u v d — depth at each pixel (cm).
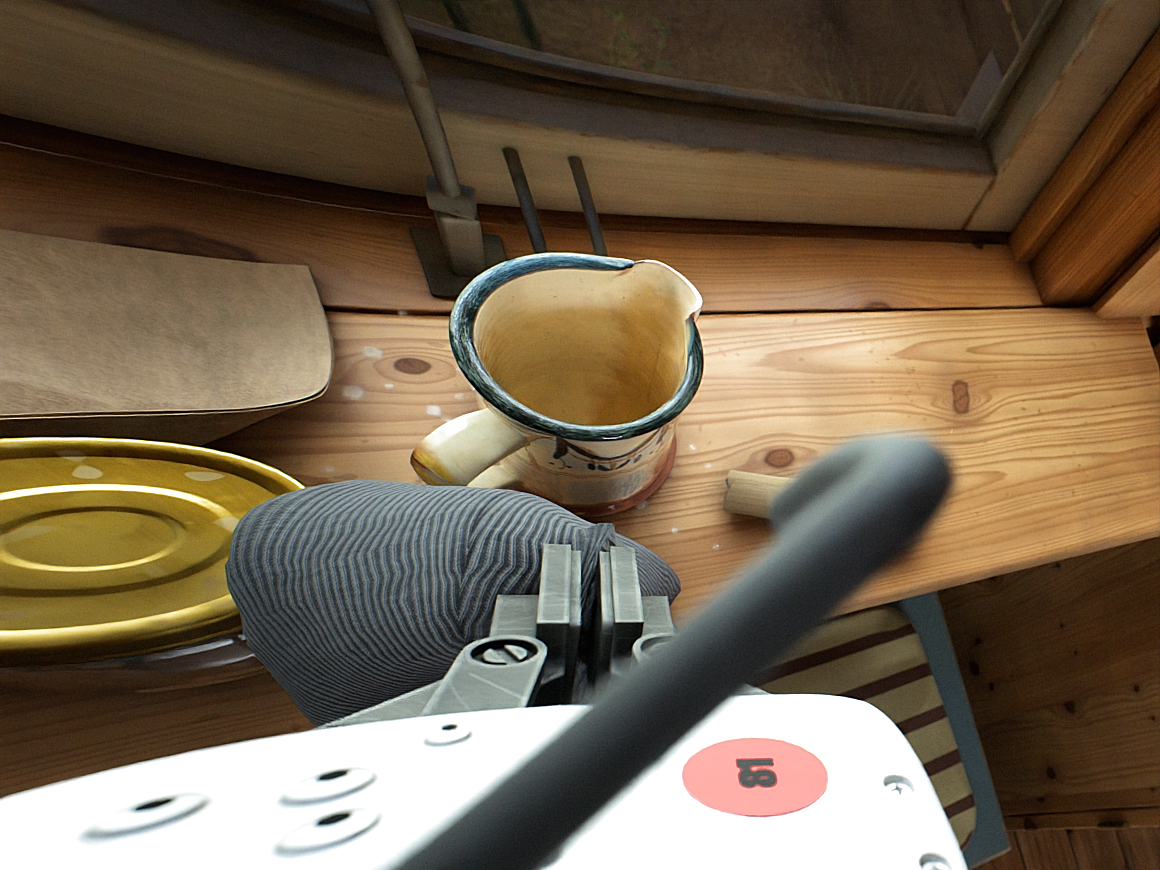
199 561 26.5
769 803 11.9
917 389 48.5
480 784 11.1
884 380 47.6
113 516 26.3
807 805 12.1
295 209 36.7
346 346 35.6
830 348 46.5
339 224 37.1
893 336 48.9
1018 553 48.3
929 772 83.4
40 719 30.1
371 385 35.5
